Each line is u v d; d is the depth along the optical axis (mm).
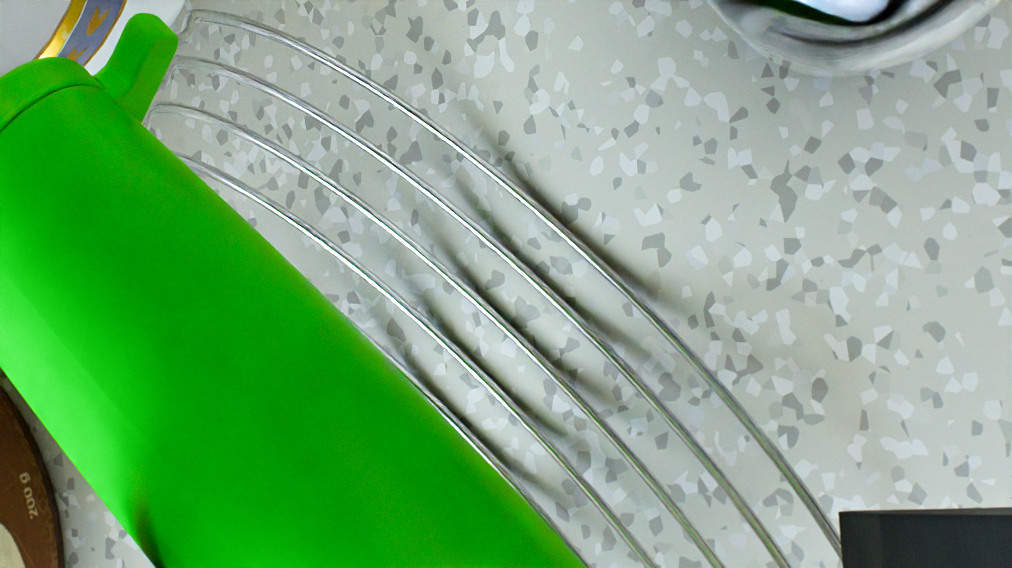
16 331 120
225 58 215
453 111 197
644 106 184
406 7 200
